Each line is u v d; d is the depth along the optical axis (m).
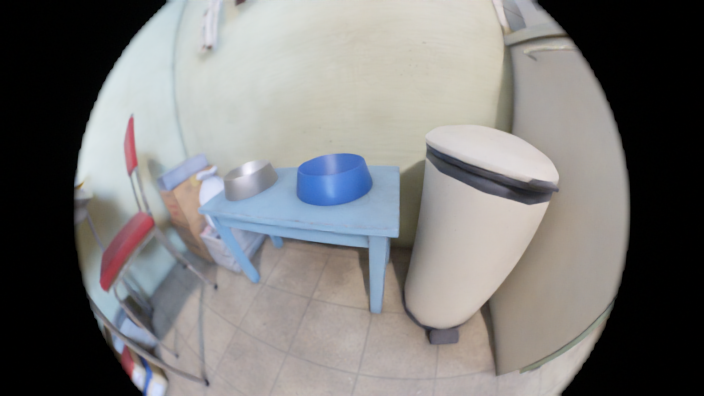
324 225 0.310
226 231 0.501
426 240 0.334
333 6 0.278
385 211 0.323
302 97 0.498
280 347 0.422
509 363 0.198
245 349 0.395
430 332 0.404
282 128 0.578
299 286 0.637
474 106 0.384
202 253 0.716
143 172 0.461
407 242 0.745
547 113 0.178
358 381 0.330
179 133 0.676
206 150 0.719
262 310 0.540
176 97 0.536
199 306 0.506
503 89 0.309
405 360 0.370
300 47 0.389
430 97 0.414
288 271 0.703
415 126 0.479
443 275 0.310
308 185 0.353
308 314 0.534
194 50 0.355
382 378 0.332
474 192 0.204
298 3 0.269
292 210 0.355
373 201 0.355
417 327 0.457
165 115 0.518
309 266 0.723
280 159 0.657
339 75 0.435
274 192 0.439
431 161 0.286
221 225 0.479
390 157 0.557
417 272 0.397
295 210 0.354
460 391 0.229
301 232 0.381
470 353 0.328
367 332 0.468
